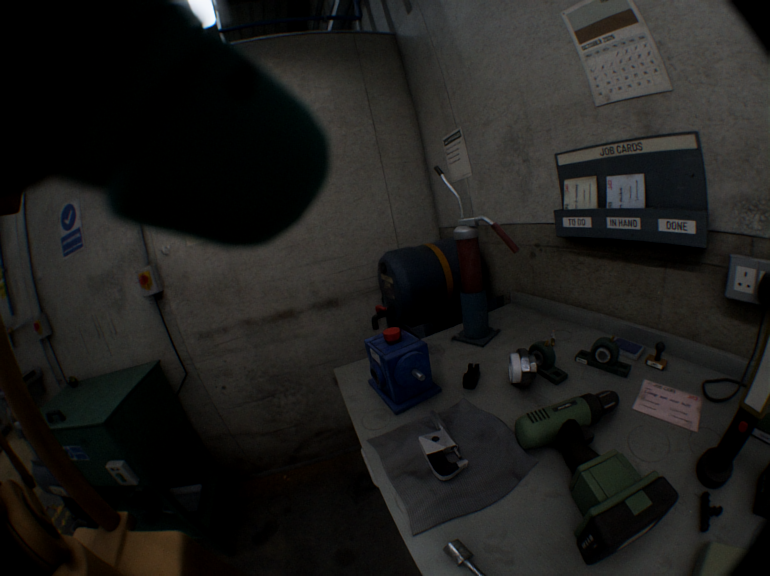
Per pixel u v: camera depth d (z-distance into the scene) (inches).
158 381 32.74
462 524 9.37
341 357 49.60
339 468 49.86
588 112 16.92
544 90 20.26
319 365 48.31
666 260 14.31
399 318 38.92
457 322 54.90
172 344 36.63
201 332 39.40
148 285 32.22
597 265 22.10
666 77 7.76
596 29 10.74
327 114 40.29
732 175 5.97
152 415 27.53
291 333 45.41
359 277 48.06
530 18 16.05
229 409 43.18
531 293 32.92
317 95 38.84
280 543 30.70
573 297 26.18
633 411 11.60
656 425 9.46
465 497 10.92
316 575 24.61
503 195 32.86
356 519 36.38
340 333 48.68
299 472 49.22
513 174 29.84
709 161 7.67
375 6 44.43
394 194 47.49
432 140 44.08
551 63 17.59
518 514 8.91
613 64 11.66
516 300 34.99
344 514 37.69
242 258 40.22
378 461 14.93
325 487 44.70
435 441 14.78
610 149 16.44
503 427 15.23
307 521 36.15
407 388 19.34
